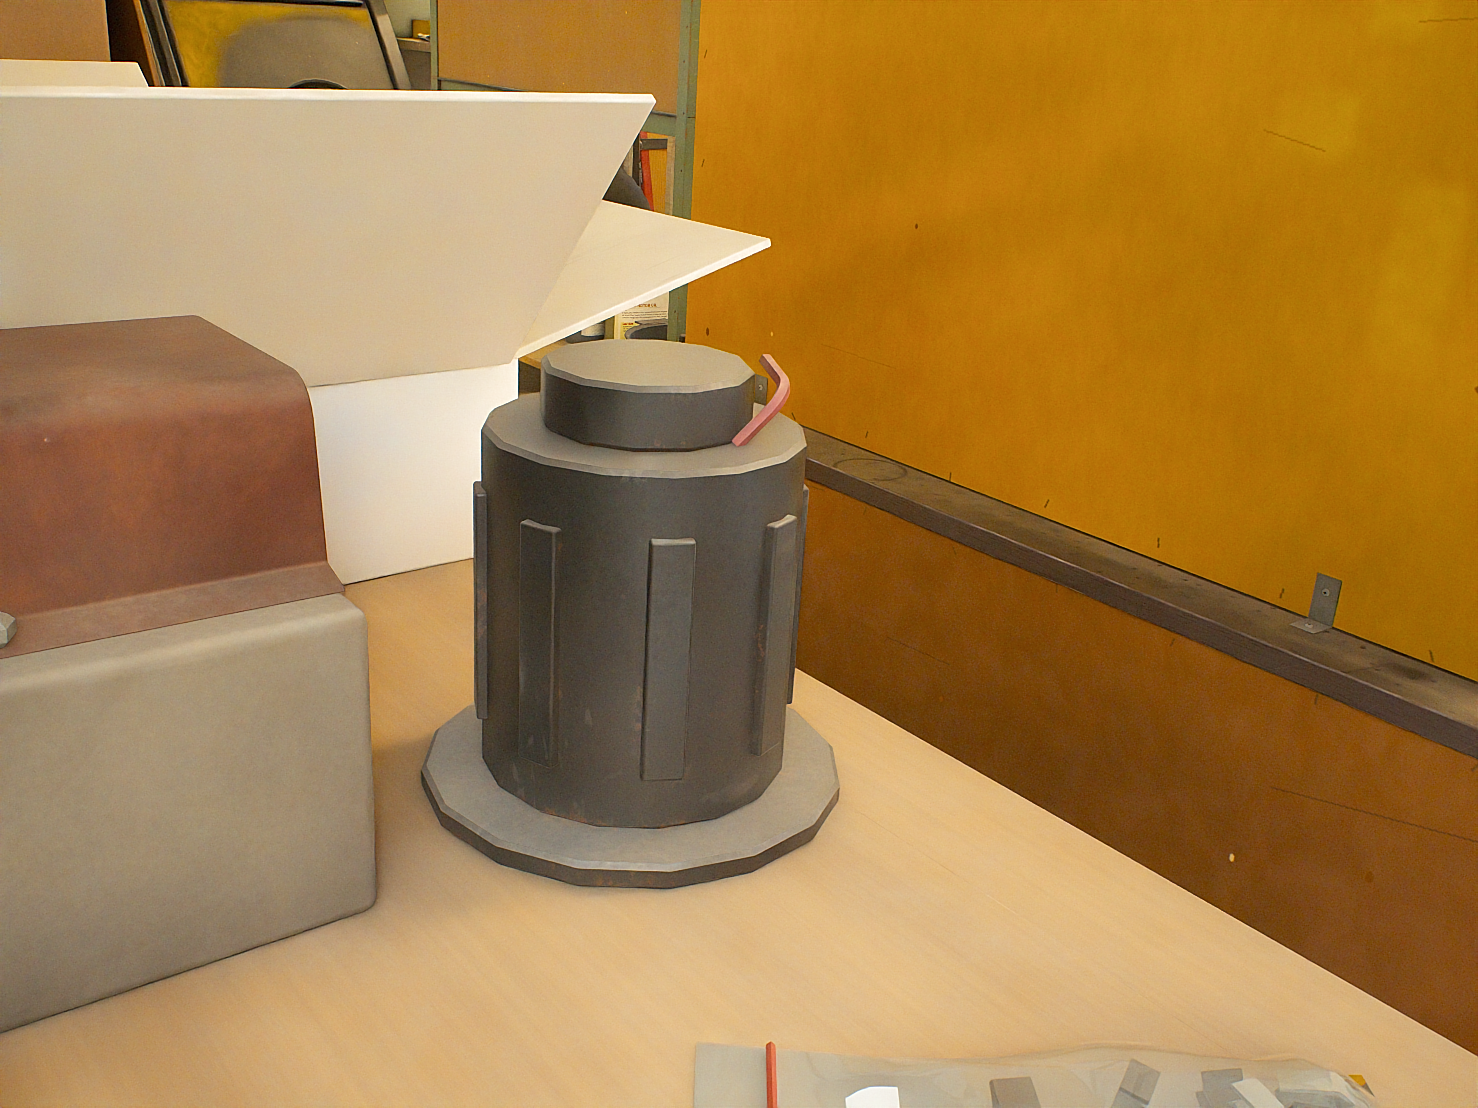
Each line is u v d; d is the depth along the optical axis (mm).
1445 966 1181
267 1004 343
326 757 355
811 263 1758
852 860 416
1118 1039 349
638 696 394
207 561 348
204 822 340
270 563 357
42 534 324
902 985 364
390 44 5991
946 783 462
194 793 336
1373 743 1196
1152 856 1400
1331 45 1204
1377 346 1218
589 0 3376
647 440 385
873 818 439
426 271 517
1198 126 1314
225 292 476
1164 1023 356
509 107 462
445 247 510
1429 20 1138
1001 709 1525
